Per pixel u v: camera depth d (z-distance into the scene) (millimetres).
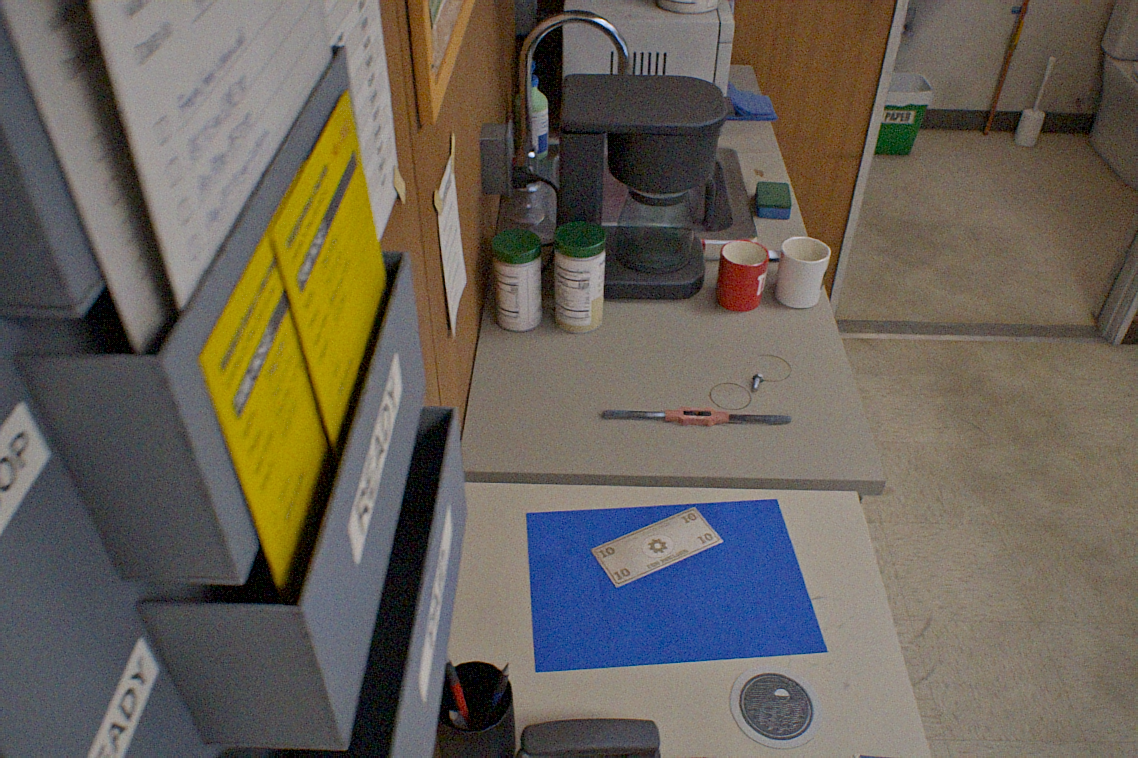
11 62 230
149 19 266
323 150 428
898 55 4006
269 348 365
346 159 465
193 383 299
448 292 1163
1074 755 1919
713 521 1201
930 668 2079
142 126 265
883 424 2698
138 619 362
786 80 2462
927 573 2284
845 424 1360
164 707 386
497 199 1802
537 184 1884
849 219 2717
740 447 1321
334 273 443
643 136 1402
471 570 1138
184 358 292
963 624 2169
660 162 1424
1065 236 3517
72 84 255
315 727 415
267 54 368
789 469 1289
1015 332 3040
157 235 306
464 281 1292
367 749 556
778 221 1803
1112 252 3434
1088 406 2767
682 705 1000
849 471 1286
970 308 3148
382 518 497
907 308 3144
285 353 384
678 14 1918
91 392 286
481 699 971
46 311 266
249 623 364
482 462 1294
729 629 1074
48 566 299
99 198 270
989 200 3724
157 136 275
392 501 523
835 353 1488
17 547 282
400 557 669
